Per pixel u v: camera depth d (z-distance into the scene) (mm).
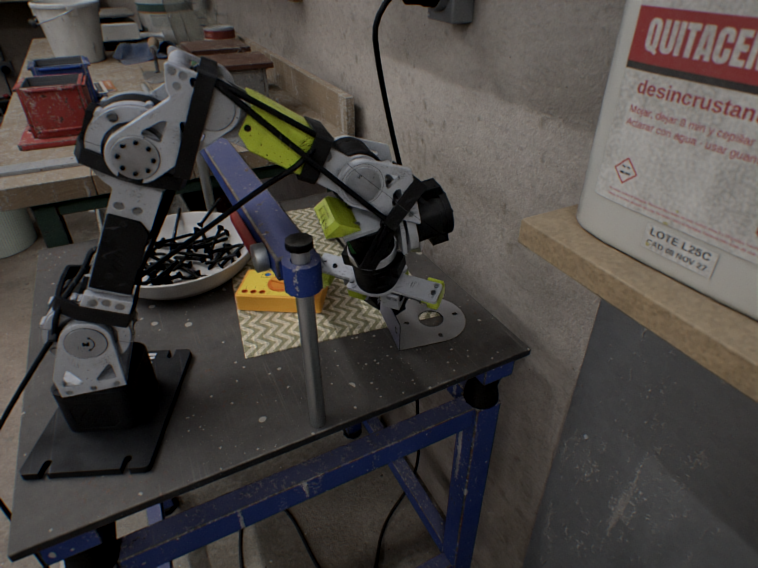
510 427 894
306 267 445
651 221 334
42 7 1600
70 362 496
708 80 279
